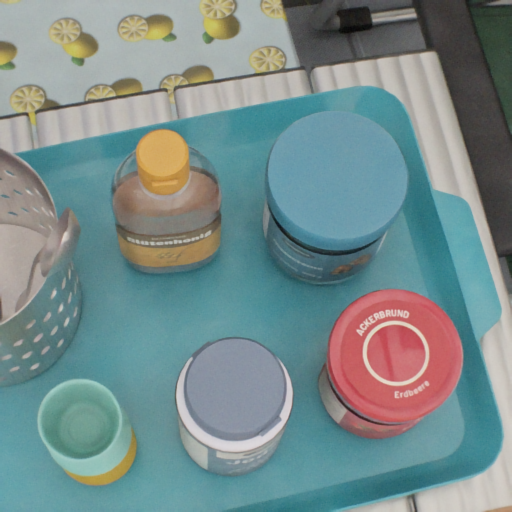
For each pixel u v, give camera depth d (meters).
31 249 0.718
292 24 1.596
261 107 0.739
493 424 0.677
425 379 0.606
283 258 0.692
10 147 0.747
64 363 0.696
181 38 1.095
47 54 1.083
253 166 0.745
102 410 0.619
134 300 0.711
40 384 0.691
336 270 0.681
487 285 0.702
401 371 0.607
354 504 0.654
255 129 0.749
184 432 0.596
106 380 0.693
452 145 0.760
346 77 0.774
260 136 0.751
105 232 0.726
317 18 1.489
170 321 0.708
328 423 0.690
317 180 0.633
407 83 0.775
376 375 0.606
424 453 0.686
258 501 0.672
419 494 0.680
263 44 1.094
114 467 0.666
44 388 0.690
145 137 0.584
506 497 0.681
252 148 0.750
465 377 0.698
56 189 0.734
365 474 0.680
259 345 0.565
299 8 1.606
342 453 0.684
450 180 0.751
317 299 0.716
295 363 0.702
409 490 0.658
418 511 0.679
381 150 0.641
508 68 1.104
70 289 0.652
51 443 0.591
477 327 0.692
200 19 1.104
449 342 0.614
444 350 0.612
